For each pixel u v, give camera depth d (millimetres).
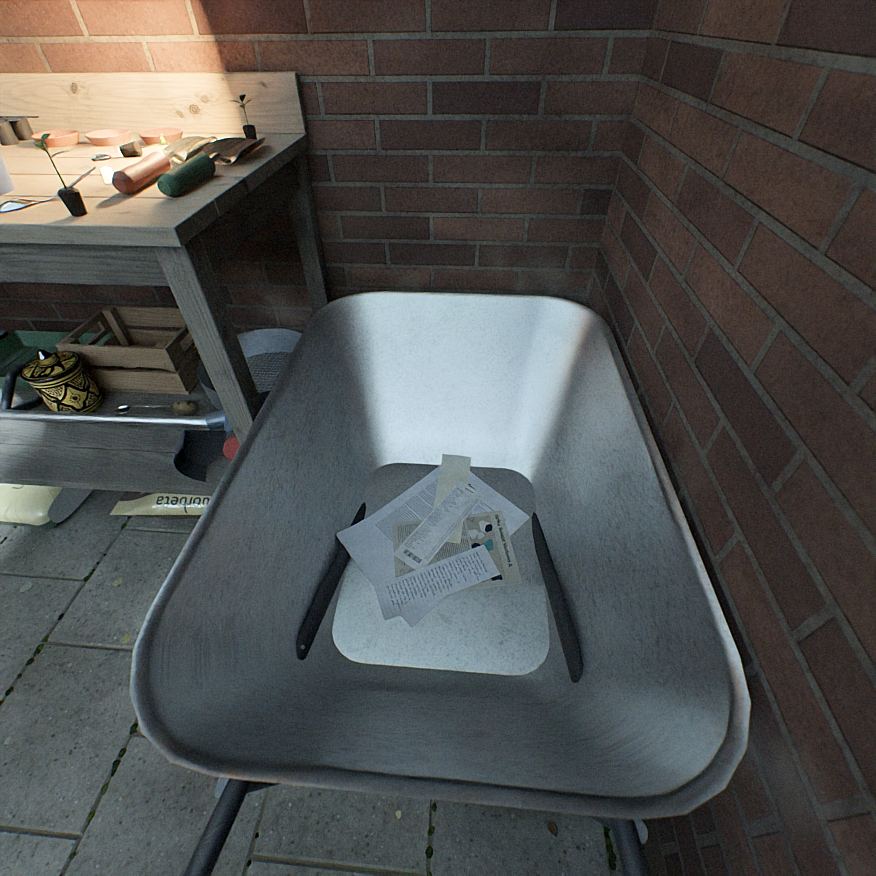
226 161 725
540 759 417
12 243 586
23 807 795
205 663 489
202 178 657
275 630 607
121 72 894
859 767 322
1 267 612
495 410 953
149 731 393
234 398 736
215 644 515
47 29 857
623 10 775
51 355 1032
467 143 929
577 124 891
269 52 854
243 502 613
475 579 748
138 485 948
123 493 1314
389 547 795
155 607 475
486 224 1036
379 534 813
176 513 1200
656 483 598
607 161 930
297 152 882
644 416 685
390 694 581
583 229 1026
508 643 673
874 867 307
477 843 754
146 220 546
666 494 579
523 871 728
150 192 631
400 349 978
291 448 736
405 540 802
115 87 892
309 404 815
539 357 954
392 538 808
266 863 739
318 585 714
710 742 391
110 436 1059
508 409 951
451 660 656
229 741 407
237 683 501
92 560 1154
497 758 413
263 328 1280
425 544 797
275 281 1177
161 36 851
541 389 942
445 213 1026
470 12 793
